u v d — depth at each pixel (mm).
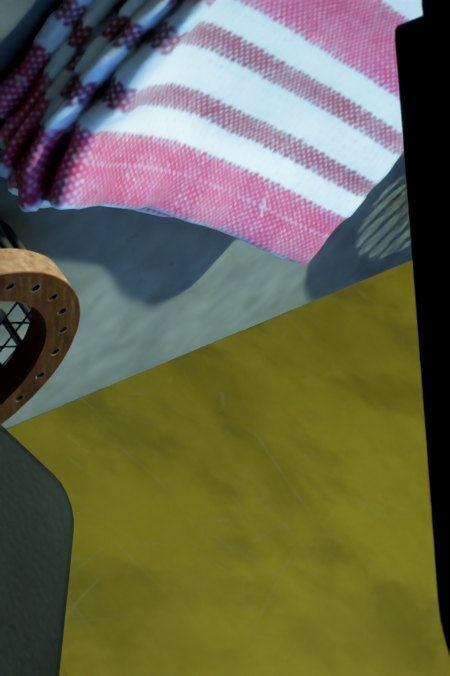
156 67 349
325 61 432
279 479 1442
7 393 438
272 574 1375
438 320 63
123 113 354
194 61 389
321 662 1335
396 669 1352
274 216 466
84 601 1304
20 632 99
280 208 465
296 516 1422
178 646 1304
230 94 411
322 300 1598
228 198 445
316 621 1359
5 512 102
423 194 68
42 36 358
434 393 61
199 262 511
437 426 59
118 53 350
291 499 1432
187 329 547
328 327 1578
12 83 363
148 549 1354
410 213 67
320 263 574
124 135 374
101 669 1269
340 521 1433
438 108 69
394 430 1520
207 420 1460
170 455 1422
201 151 419
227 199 445
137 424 1433
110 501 1373
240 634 1328
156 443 1426
